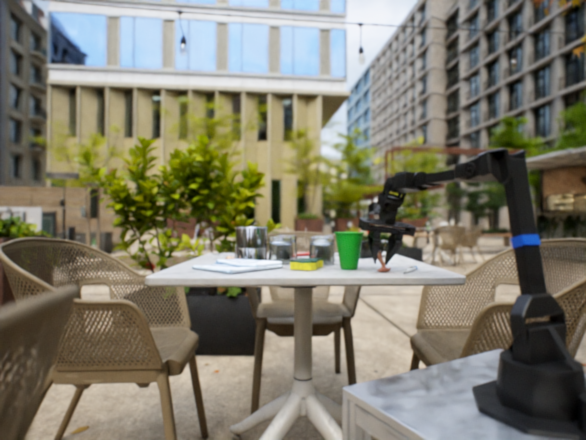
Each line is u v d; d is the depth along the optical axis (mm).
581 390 636
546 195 10318
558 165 9609
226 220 2846
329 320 1829
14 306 265
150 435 1680
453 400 719
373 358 2644
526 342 662
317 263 1177
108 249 10566
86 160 2711
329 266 1254
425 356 1364
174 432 1228
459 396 735
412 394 745
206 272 1099
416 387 777
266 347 2879
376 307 4233
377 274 1062
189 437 1666
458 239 7706
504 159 727
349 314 1901
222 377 2317
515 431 611
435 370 866
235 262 1221
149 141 2880
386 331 3300
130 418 1825
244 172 2963
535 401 633
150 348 1200
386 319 3709
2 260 1144
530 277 690
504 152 727
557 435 590
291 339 3078
